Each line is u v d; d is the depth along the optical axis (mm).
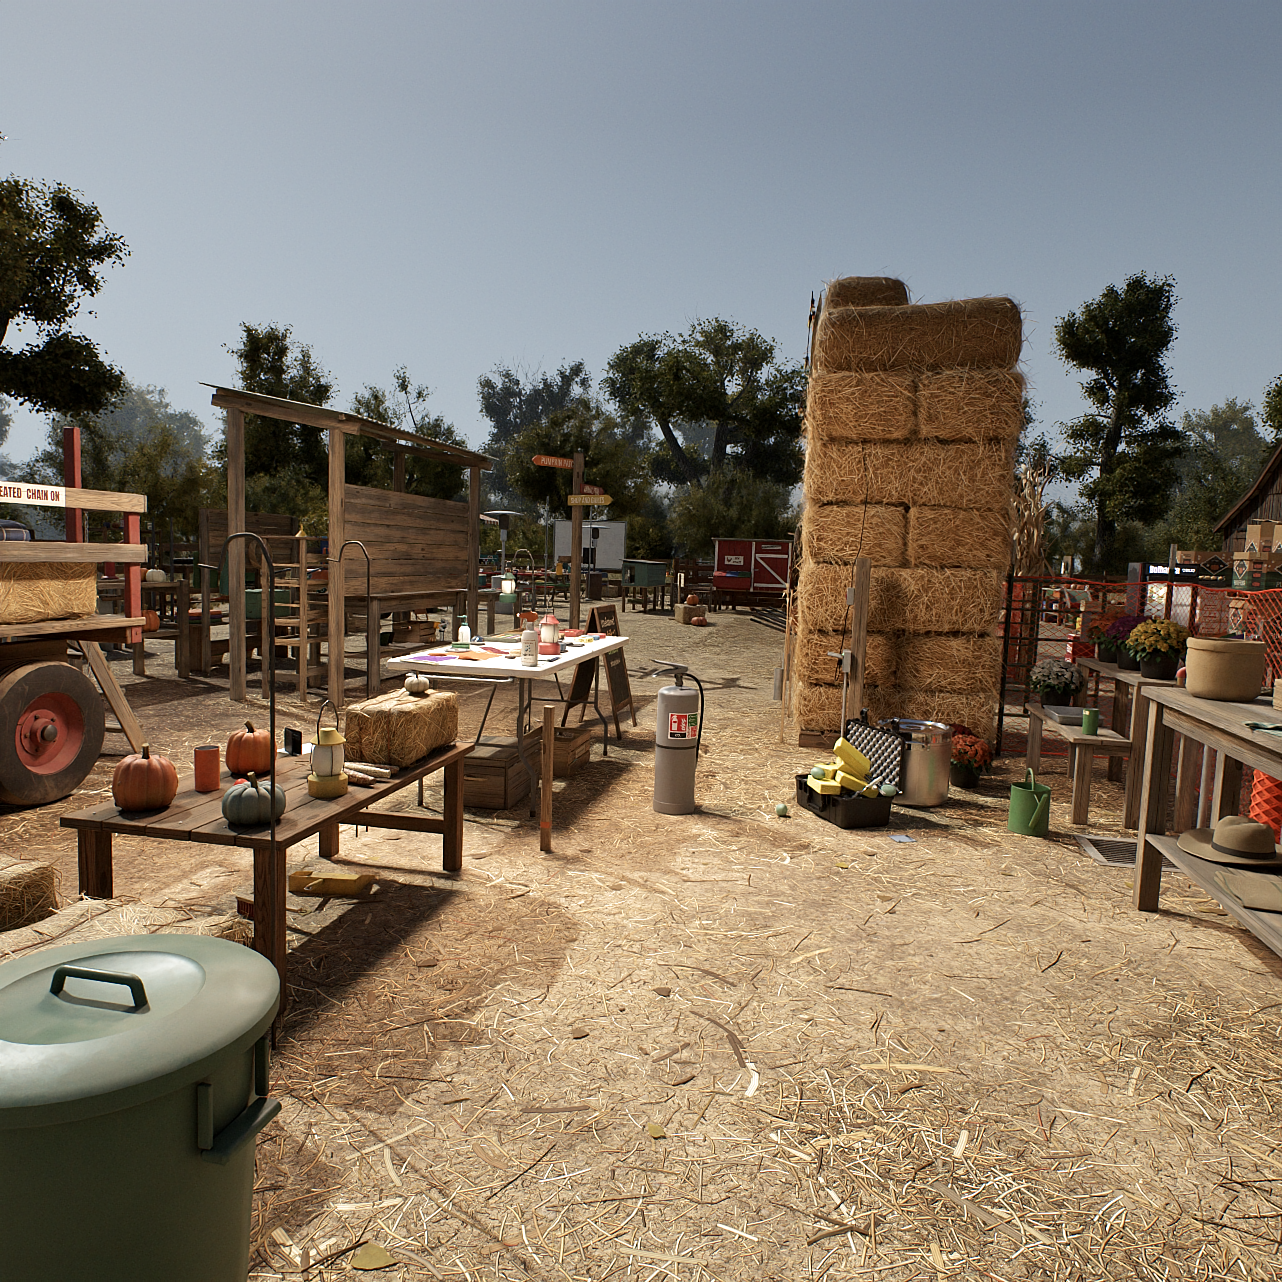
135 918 2002
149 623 8155
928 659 6017
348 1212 1724
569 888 3438
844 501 6138
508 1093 2122
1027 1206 1806
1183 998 2720
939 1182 1868
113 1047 1140
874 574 5970
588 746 5531
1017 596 11258
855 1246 1684
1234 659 3056
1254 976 2888
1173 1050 2420
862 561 5763
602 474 48935
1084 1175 1905
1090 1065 2332
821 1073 2251
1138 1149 1998
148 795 2516
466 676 9140
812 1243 1688
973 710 5982
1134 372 47730
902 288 6757
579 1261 1625
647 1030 2426
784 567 21500
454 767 3539
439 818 3595
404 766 3119
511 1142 1946
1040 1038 2458
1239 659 3052
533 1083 2165
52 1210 1093
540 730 5594
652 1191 1811
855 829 4336
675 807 4463
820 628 6132
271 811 2210
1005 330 5739
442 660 4238
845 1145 1976
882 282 6751
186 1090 1164
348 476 43794
